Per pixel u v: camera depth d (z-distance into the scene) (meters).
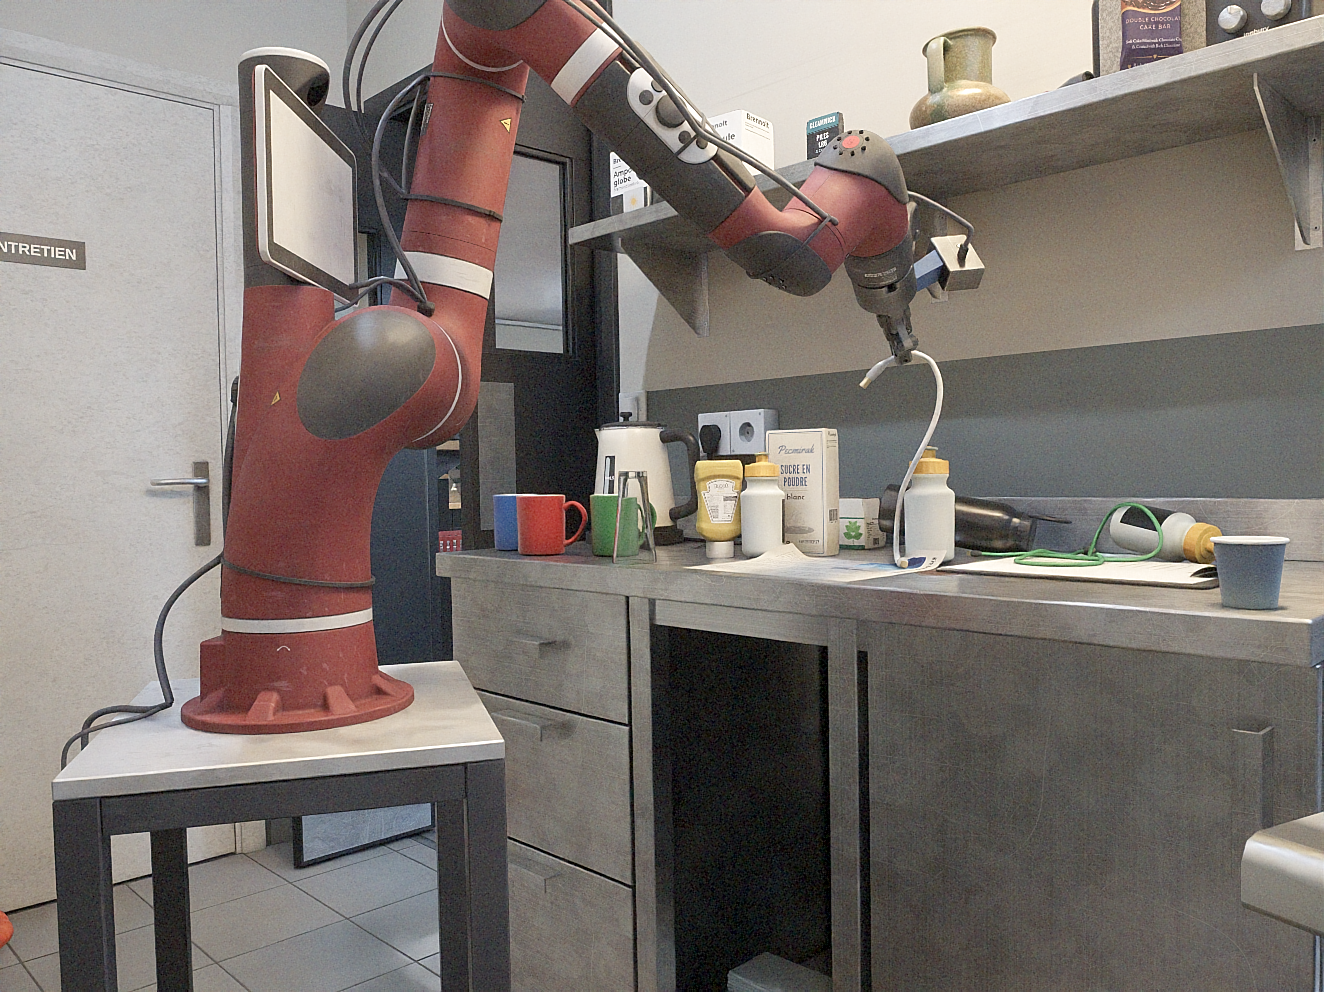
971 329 1.617
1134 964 0.953
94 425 2.550
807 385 1.852
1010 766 1.037
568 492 2.225
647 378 2.149
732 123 1.729
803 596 1.184
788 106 1.861
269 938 2.280
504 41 0.988
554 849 1.582
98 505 2.557
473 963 0.829
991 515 1.450
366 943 2.250
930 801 1.105
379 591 2.831
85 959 0.747
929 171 1.486
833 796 1.193
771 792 1.673
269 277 0.919
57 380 2.491
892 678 1.135
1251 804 0.847
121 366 2.594
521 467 2.136
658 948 1.422
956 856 1.084
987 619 1.019
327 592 0.914
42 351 2.467
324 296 0.945
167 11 2.667
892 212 1.106
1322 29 1.040
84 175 2.530
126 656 2.604
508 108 1.134
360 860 2.744
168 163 2.671
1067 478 1.514
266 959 2.179
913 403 1.697
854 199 1.058
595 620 1.494
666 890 1.433
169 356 2.676
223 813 0.774
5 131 2.408
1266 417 1.321
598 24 0.908
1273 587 0.877
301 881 2.605
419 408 0.948
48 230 2.474
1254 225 1.323
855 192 1.059
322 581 0.910
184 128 2.698
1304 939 0.850
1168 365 1.406
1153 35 1.204
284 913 2.412
